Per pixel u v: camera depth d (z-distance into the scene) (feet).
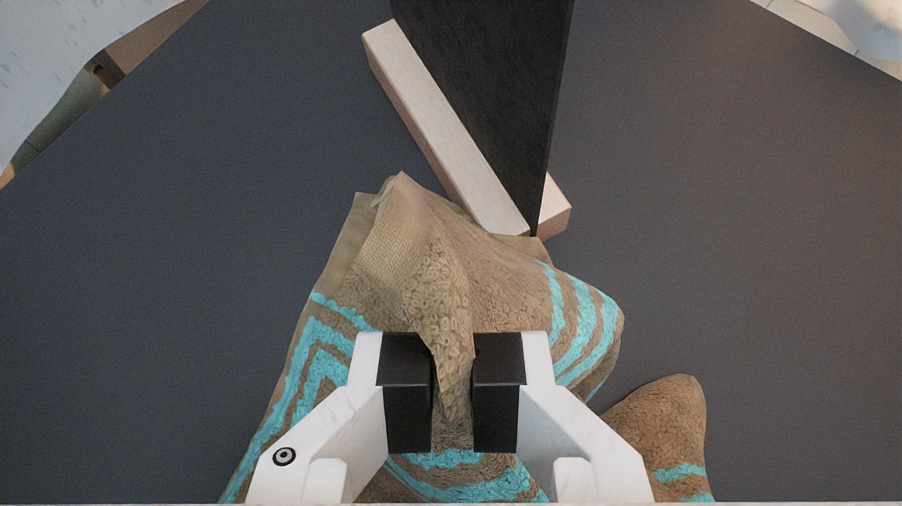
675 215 1.084
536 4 0.591
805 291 1.029
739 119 1.140
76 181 1.163
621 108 1.160
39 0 1.111
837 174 1.095
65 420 1.017
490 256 0.579
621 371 1.001
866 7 1.125
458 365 0.404
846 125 1.126
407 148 1.153
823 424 0.960
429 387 0.400
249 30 1.260
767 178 1.099
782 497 0.928
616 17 1.228
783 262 1.047
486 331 0.471
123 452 0.996
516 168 0.906
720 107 1.150
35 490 0.983
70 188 1.159
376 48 1.119
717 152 1.121
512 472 0.471
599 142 1.138
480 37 0.775
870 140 1.114
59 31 1.172
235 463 0.982
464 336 0.406
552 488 0.334
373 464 0.401
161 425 1.007
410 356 0.407
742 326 1.015
